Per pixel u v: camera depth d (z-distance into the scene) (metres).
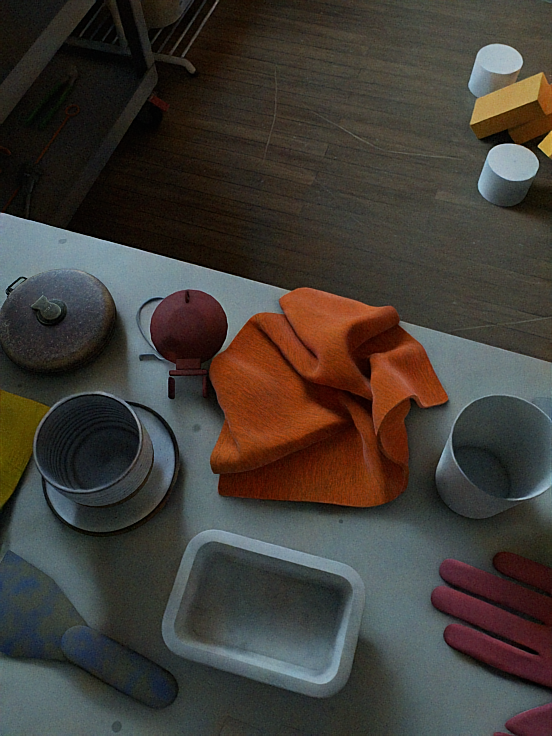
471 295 1.497
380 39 1.935
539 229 1.581
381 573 0.510
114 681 0.470
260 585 0.506
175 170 1.709
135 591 0.510
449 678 0.474
